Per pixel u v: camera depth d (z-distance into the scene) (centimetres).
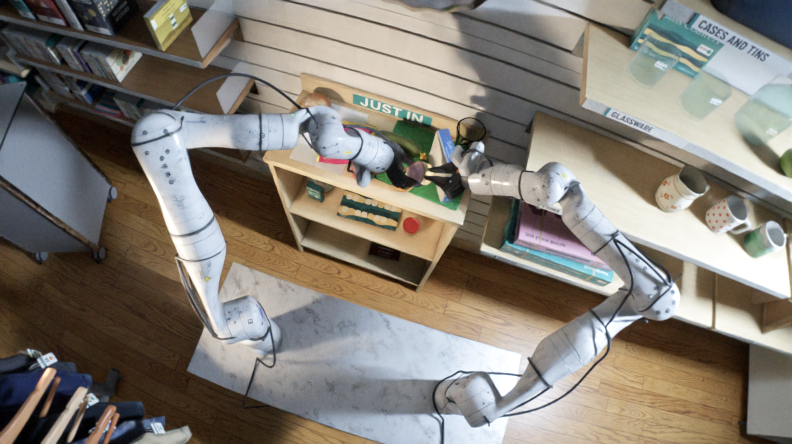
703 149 68.6
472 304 194.7
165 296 182.0
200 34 108.2
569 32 84.6
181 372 168.5
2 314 166.2
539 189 77.0
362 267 197.7
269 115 73.9
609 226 75.4
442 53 102.9
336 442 163.5
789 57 43.8
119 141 214.7
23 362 86.1
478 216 172.3
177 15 103.3
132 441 79.7
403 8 94.1
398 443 102.7
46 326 167.5
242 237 198.3
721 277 130.5
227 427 161.1
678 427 174.5
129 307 177.6
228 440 158.8
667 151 103.6
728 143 70.0
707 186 91.2
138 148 61.7
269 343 99.9
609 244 74.5
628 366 187.0
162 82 131.8
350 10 99.4
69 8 98.4
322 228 192.7
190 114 71.0
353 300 190.6
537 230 119.0
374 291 193.3
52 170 144.5
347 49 112.1
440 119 123.7
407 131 128.0
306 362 109.6
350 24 103.6
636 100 71.2
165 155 63.6
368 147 85.5
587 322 77.9
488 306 194.9
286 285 118.1
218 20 111.1
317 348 111.5
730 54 71.7
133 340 171.5
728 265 94.4
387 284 195.3
